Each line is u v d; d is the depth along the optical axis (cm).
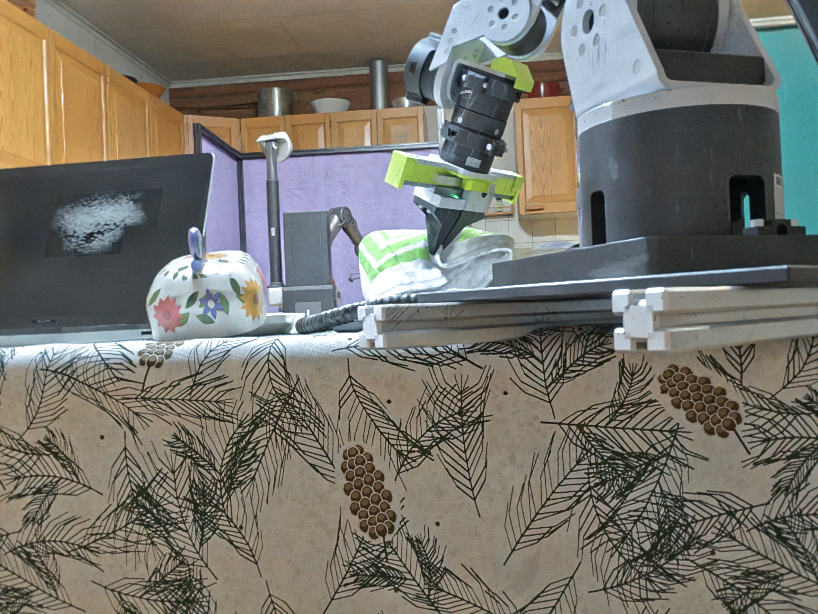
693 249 29.8
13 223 94.7
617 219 35.5
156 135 445.8
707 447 37.8
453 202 80.5
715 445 37.7
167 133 461.0
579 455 38.8
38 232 93.5
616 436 38.5
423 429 39.9
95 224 92.7
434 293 38.3
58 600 43.3
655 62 34.3
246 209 447.8
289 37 464.1
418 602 40.1
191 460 41.8
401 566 40.2
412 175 76.3
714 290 24.9
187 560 42.0
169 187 93.1
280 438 41.1
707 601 37.9
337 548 40.8
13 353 43.8
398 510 40.1
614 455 38.5
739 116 33.8
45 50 334.4
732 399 37.5
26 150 316.9
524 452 39.2
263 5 415.3
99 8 409.9
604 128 36.0
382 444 40.3
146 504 42.3
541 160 483.8
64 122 346.9
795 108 299.2
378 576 40.4
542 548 39.1
